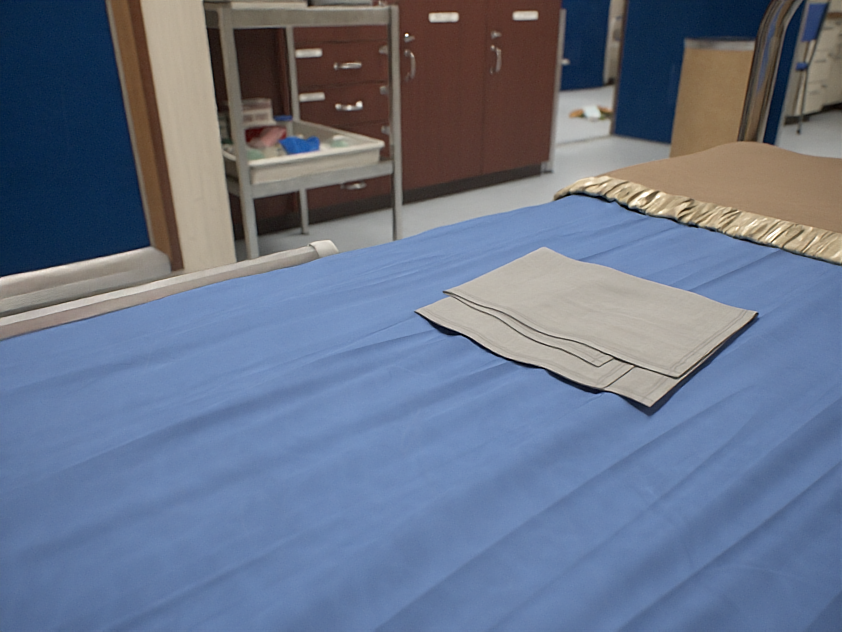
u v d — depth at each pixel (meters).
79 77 1.515
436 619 0.248
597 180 0.779
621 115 4.496
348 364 0.416
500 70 3.088
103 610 0.252
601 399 0.374
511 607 0.252
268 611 0.246
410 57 2.762
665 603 0.253
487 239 0.649
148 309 0.497
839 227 0.624
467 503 0.298
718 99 3.390
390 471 0.326
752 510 0.298
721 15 3.815
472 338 0.442
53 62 1.475
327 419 0.366
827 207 0.681
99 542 0.284
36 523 0.292
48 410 0.377
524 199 3.139
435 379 0.405
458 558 0.274
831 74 5.269
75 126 1.542
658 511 0.299
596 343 0.431
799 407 0.375
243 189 1.774
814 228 0.626
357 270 0.571
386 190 2.908
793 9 0.991
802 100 4.576
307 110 2.553
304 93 2.523
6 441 0.350
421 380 0.403
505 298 0.494
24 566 0.271
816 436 0.345
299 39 2.441
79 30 1.485
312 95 2.544
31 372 0.418
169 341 0.445
